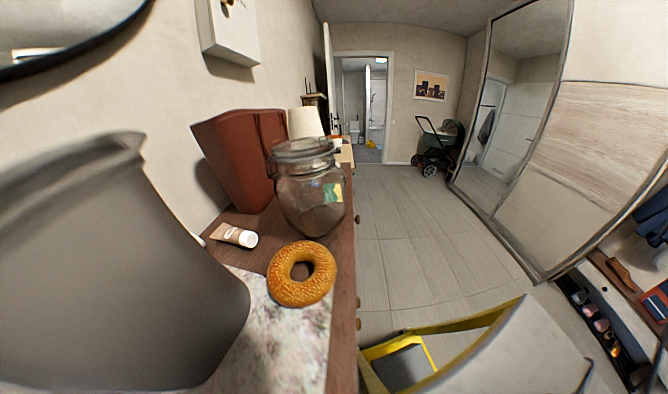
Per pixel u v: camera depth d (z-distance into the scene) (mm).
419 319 564
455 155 2116
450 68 1501
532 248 546
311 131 576
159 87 126
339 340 103
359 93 3861
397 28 1297
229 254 198
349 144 1060
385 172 2349
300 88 926
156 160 150
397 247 1053
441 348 400
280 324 115
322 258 168
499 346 66
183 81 170
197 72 195
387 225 1284
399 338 403
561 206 365
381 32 1367
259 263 188
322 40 1502
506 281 565
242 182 243
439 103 1877
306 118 545
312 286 133
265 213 301
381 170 2430
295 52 742
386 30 1339
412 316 588
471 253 855
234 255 197
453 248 941
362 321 609
